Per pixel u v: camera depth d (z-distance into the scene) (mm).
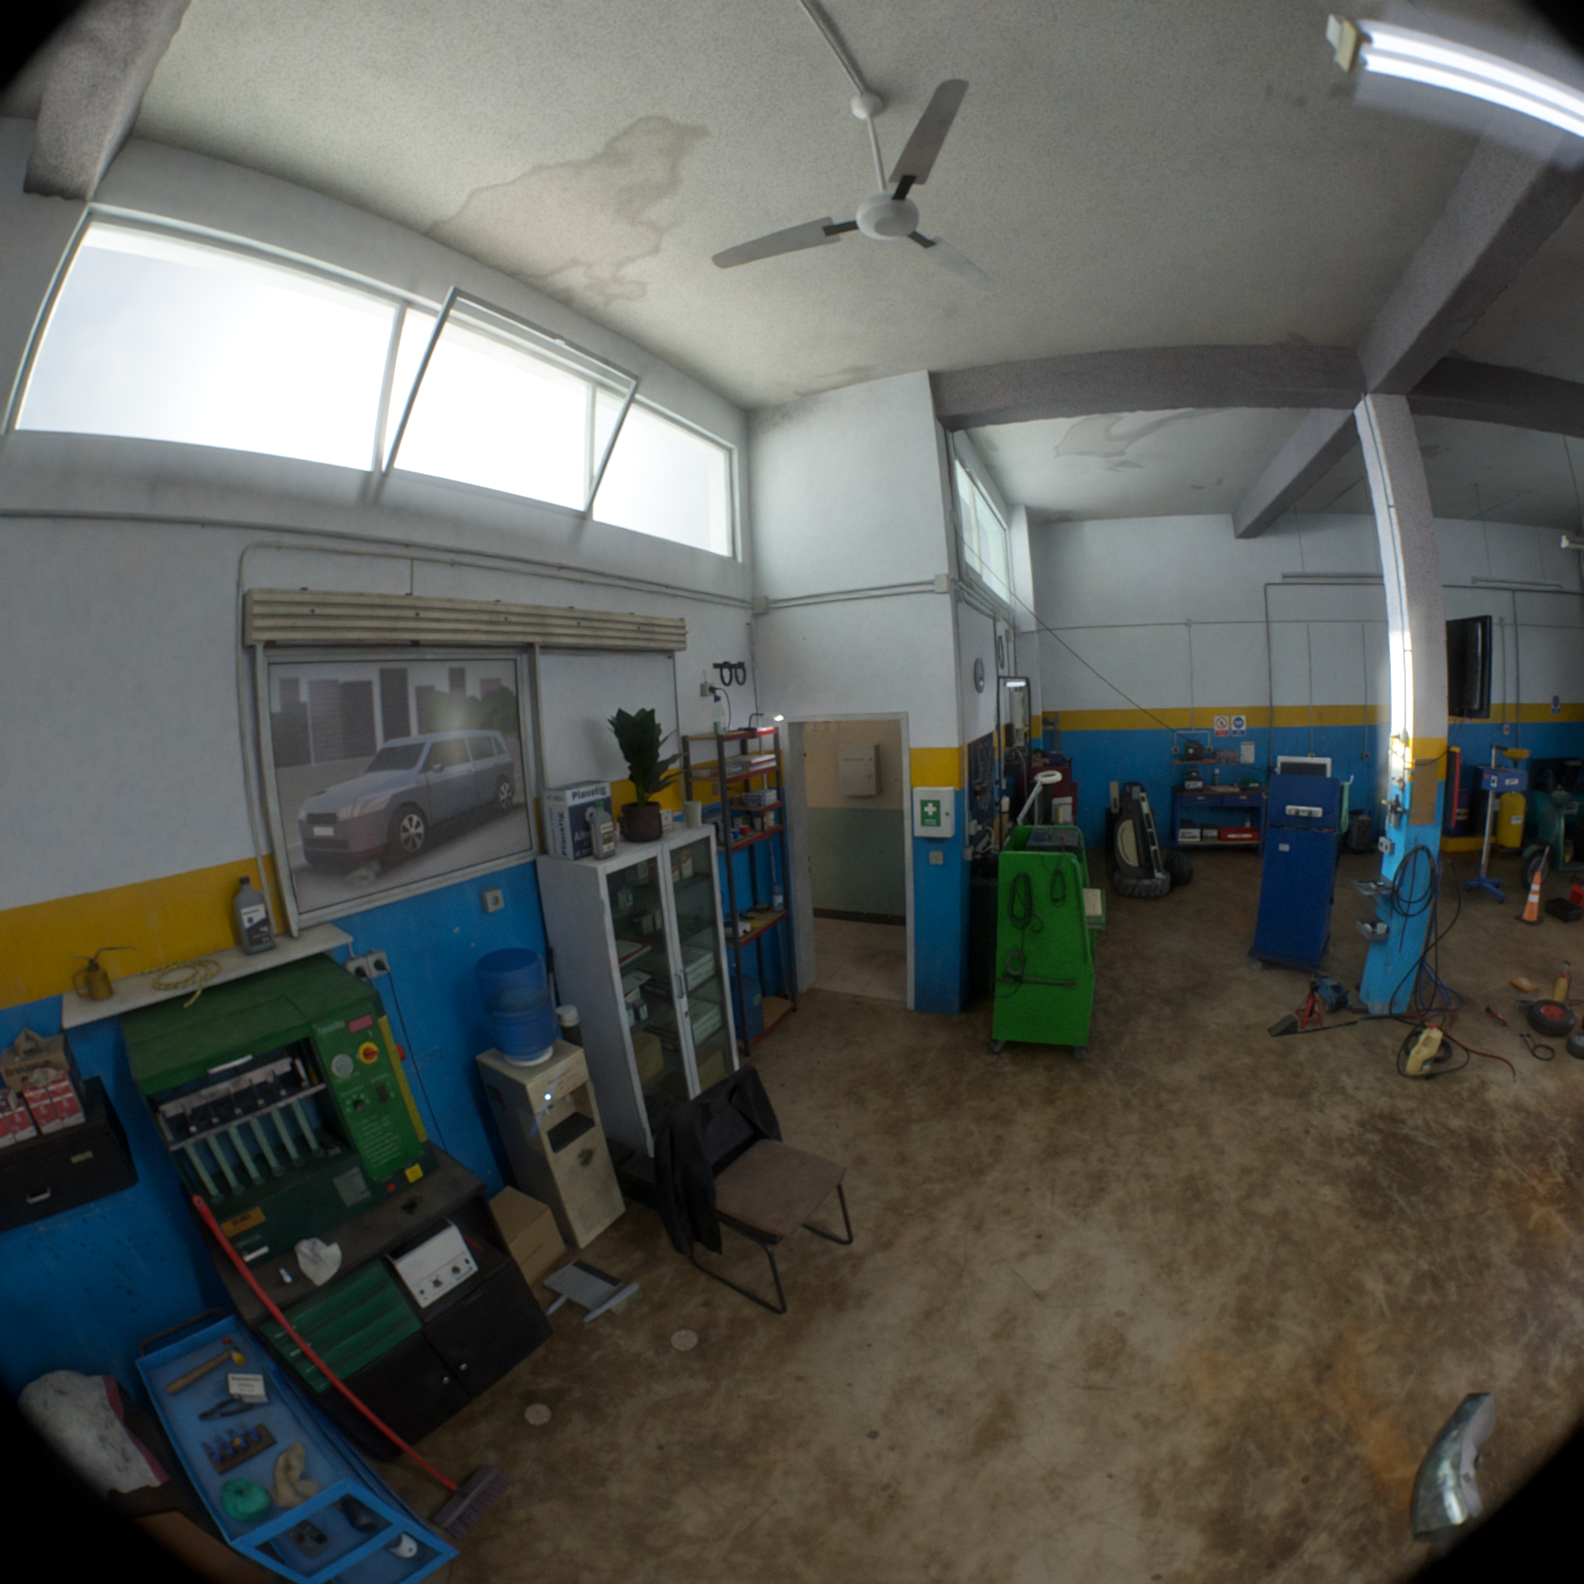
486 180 1534
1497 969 2495
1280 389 2698
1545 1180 839
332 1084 1117
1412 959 2578
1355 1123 1904
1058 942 3162
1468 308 1268
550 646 2618
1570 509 3227
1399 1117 1784
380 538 1840
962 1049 3507
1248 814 6676
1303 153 1131
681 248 2249
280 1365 850
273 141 874
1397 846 2711
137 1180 666
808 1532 717
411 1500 557
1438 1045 1969
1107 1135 2463
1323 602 6067
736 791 4098
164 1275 689
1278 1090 2392
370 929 1810
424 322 1998
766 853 4438
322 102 828
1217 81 961
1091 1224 1904
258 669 1390
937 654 3806
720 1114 1991
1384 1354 693
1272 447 4245
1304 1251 1340
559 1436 993
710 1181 1785
